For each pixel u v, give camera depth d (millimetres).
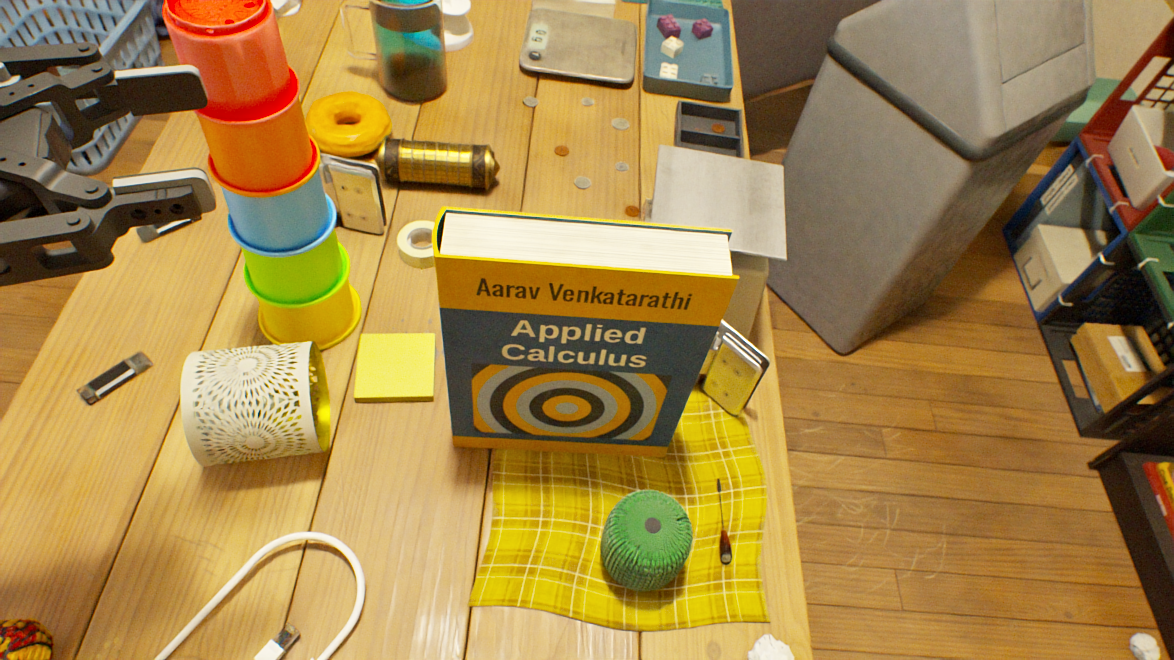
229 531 635
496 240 497
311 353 687
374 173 783
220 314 757
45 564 604
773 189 725
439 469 689
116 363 713
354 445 693
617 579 629
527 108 994
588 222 514
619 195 920
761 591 656
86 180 321
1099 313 1859
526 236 502
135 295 759
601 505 685
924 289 1760
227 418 600
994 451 1661
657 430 675
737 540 680
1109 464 1628
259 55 497
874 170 1435
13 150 328
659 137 991
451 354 573
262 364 616
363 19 1065
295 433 618
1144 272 1565
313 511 655
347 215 820
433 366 739
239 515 644
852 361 1759
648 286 505
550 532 665
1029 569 1509
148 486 649
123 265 778
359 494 667
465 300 517
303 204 609
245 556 625
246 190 578
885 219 1465
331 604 611
